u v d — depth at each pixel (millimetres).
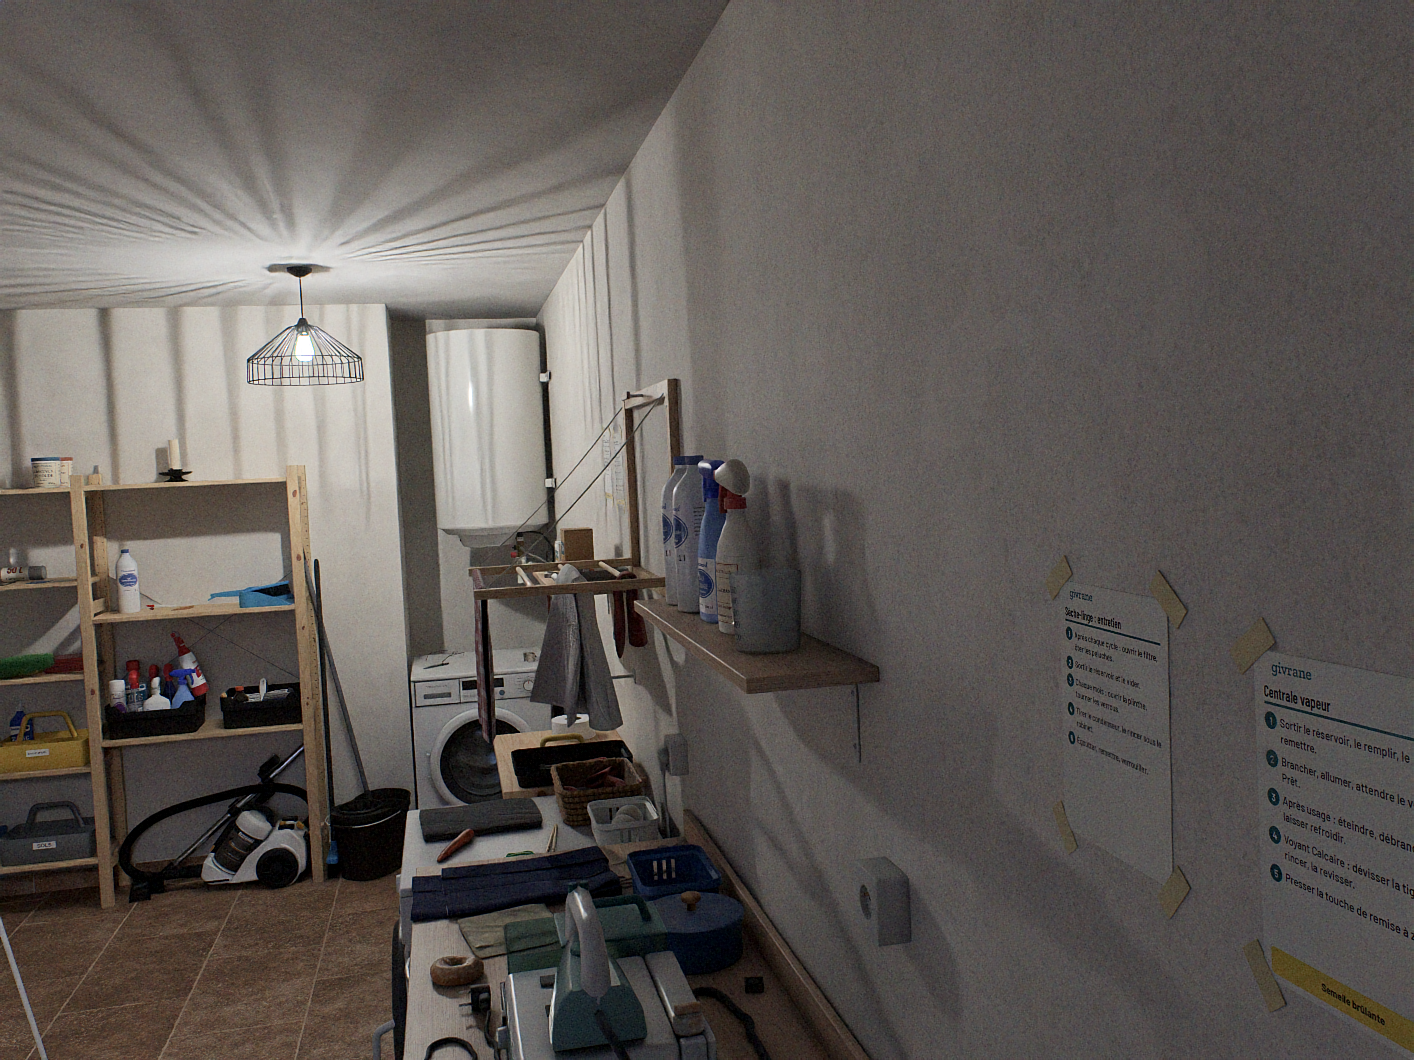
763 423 1905
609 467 3691
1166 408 846
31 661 4792
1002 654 1121
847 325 1490
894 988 1461
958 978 1267
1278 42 715
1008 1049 1157
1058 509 1003
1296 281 711
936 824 1302
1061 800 1026
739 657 1557
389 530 5359
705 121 2177
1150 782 890
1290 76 707
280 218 3453
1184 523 833
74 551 5076
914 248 1270
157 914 4767
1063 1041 1048
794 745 1836
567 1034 1402
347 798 5368
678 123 2408
